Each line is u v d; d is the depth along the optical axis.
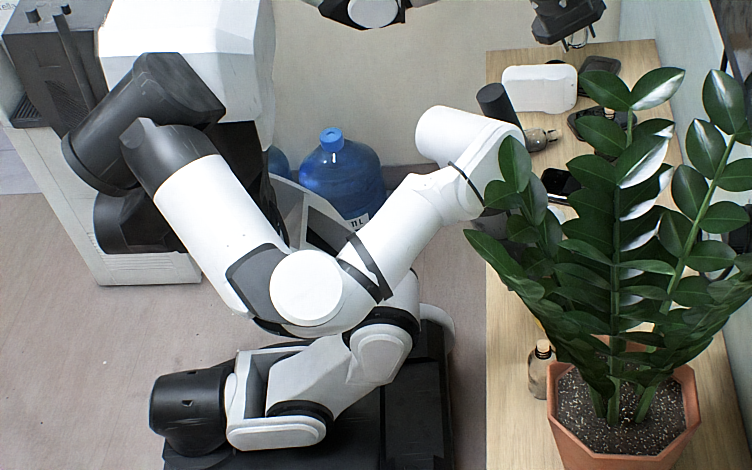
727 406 1.048
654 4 1.566
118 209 1.339
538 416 1.078
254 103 1.079
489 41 2.153
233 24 1.031
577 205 0.775
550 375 0.942
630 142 0.794
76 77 1.013
